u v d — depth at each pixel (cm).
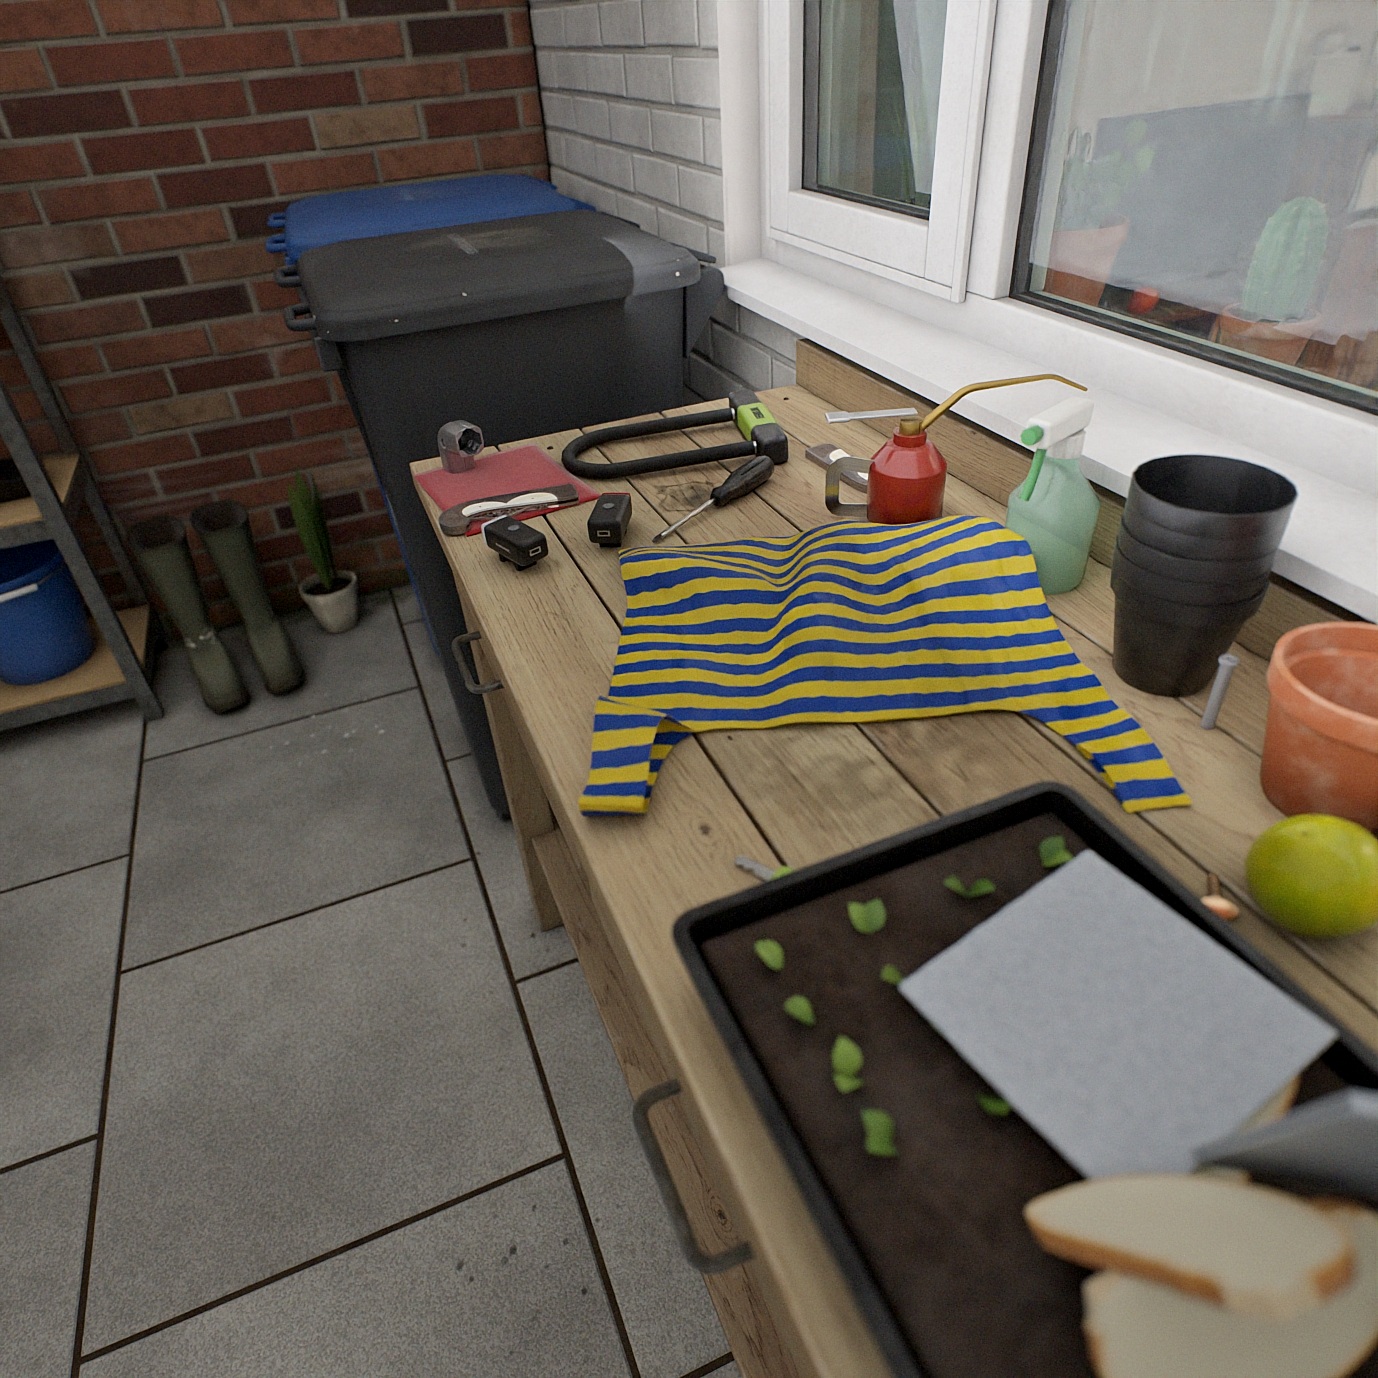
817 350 122.6
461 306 120.1
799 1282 39.2
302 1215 123.2
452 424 108.0
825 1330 37.7
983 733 67.2
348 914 164.8
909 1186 37.8
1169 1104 38.1
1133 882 50.1
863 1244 36.2
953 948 44.9
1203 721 65.8
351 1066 140.6
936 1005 42.8
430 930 160.7
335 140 201.2
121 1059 144.0
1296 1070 38.4
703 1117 45.7
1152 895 49.0
